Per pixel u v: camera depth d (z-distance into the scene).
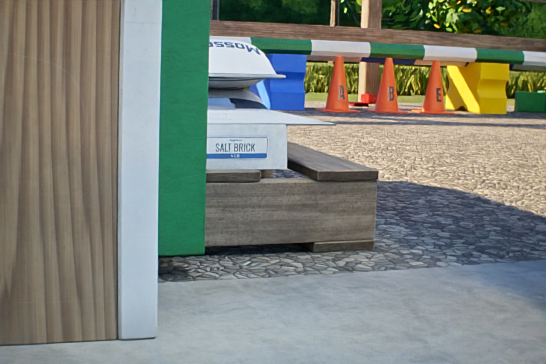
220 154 1.220
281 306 0.991
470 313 0.980
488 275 1.160
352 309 0.987
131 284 0.841
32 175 0.799
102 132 0.815
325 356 0.827
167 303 0.986
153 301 0.851
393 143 2.961
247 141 1.229
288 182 1.239
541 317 0.967
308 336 0.886
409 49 4.795
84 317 0.835
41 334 0.823
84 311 0.834
